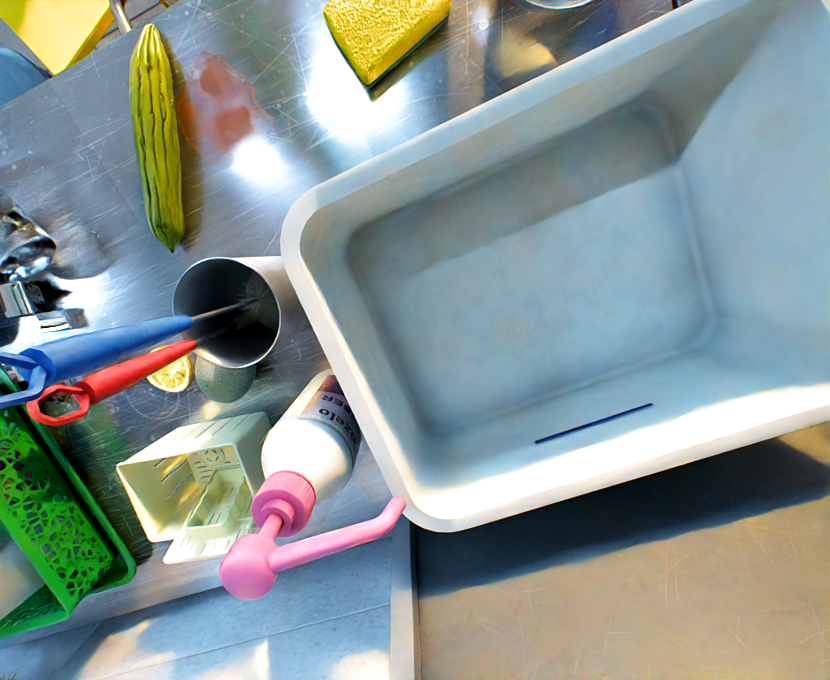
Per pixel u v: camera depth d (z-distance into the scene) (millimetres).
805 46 215
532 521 355
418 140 229
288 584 510
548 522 348
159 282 419
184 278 285
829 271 249
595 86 233
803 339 284
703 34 222
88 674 498
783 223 265
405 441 338
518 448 342
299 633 428
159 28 355
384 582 449
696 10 203
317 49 350
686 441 272
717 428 272
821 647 212
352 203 265
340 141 369
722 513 296
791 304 283
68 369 141
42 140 388
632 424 311
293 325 327
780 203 262
